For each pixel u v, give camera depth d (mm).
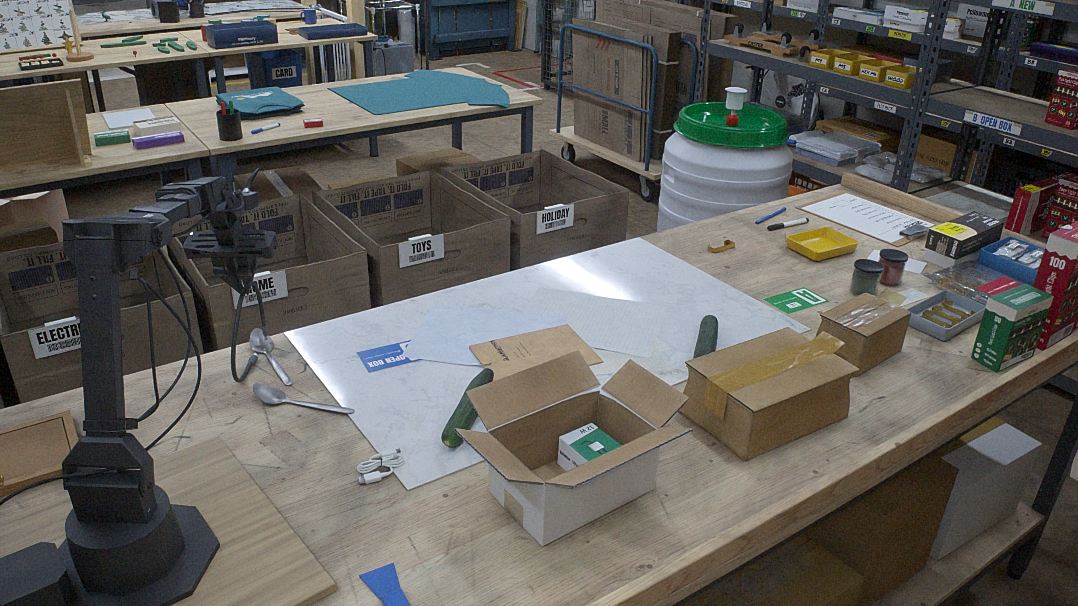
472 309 1688
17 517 1099
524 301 1726
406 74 4010
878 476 1262
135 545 964
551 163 3666
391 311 1673
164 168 2883
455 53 8100
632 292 1776
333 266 2655
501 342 1567
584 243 3245
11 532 1074
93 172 2718
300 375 1461
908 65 3445
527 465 1230
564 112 6332
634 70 4455
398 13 7769
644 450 1069
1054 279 1548
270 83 5601
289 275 2581
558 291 1770
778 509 1125
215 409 1363
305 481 1211
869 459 1226
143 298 2959
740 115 3264
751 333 1631
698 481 1235
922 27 4550
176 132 2991
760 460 1283
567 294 1757
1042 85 4441
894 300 1776
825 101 5697
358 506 1168
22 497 1156
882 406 1421
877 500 1679
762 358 1365
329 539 1108
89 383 953
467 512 1164
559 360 1261
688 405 1371
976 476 1875
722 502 1195
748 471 1258
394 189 3365
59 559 966
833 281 1857
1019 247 1952
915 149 3231
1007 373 1450
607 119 4789
